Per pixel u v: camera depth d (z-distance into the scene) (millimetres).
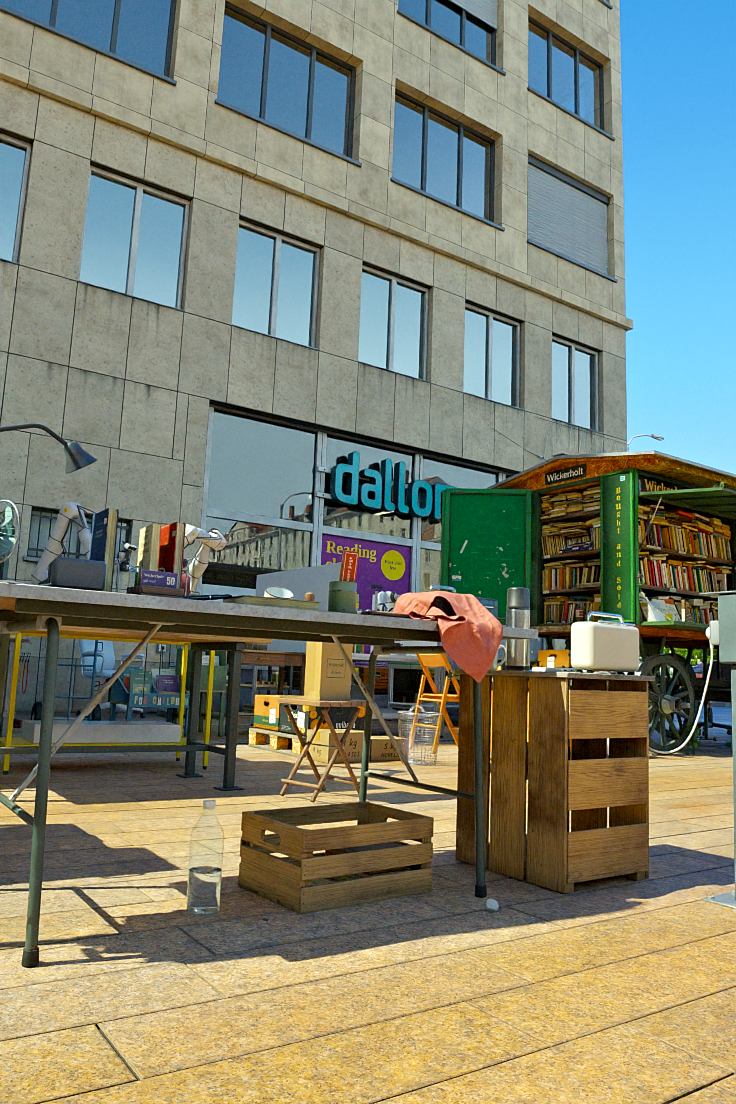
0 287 9467
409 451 12914
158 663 10090
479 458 13483
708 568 7533
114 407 10102
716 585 7543
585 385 15451
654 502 7615
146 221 10763
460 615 2264
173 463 10465
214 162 11238
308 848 2033
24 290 9620
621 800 2439
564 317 15055
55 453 9640
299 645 7932
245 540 15258
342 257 12313
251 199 11515
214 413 11240
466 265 13769
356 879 2118
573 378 15200
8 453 9341
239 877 2241
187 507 10513
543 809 2372
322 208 12197
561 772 2333
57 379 9739
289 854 2068
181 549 1999
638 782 2491
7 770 4182
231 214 11308
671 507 7757
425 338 13242
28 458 9460
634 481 6951
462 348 13518
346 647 3980
